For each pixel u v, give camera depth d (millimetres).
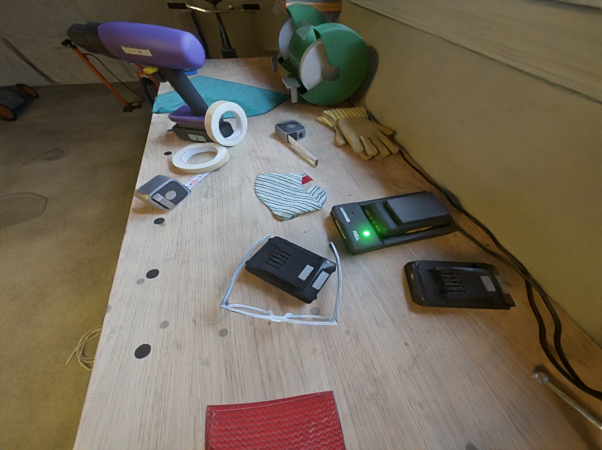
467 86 320
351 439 199
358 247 287
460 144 358
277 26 1287
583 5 184
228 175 418
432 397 220
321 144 496
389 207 299
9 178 1486
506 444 201
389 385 225
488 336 258
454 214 377
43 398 793
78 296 1020
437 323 265
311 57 443
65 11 1902
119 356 232
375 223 311
